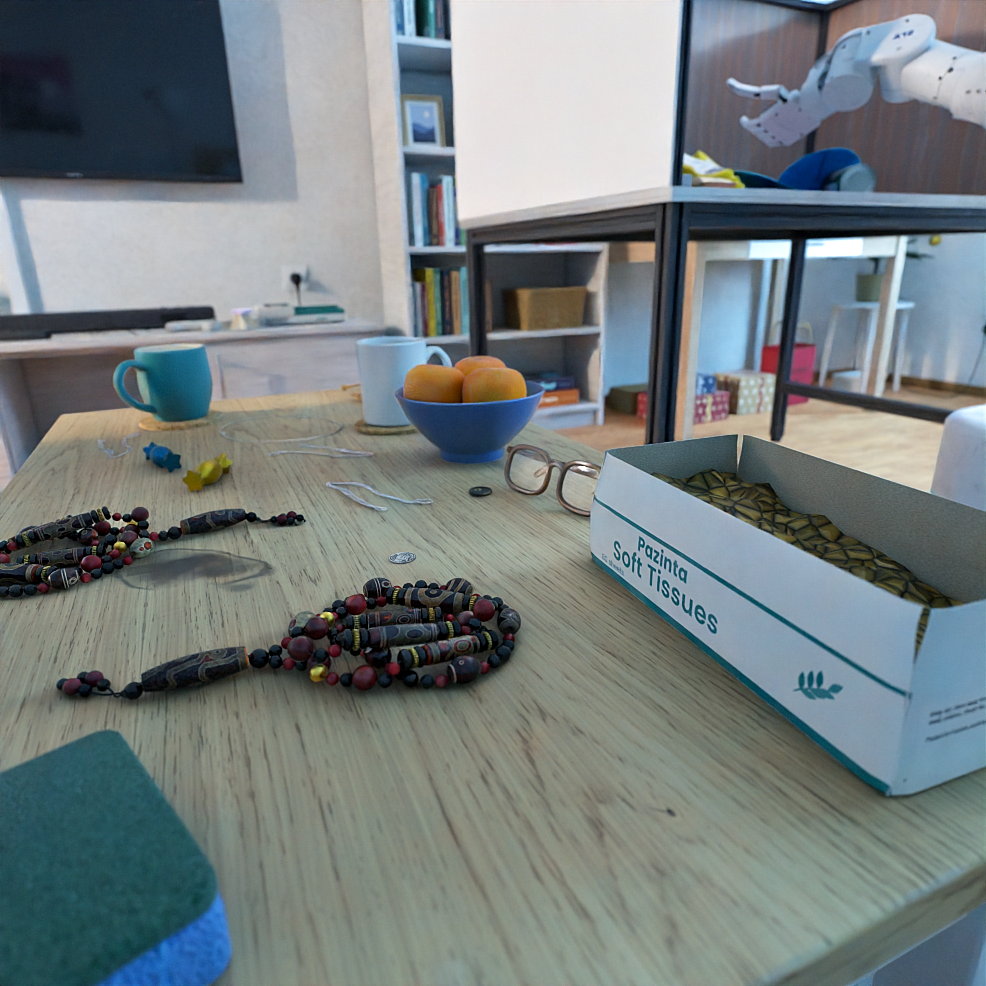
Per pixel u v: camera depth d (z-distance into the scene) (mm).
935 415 1909
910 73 1060
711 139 2013
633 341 3070
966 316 3124
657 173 1051
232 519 508
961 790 248
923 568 345
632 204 1126
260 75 2187
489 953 193
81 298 2160
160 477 642
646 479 376
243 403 984
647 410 1191
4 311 2088
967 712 241
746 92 1262
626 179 1120
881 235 1960
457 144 1686
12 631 372
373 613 358
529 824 237
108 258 2159
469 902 209
